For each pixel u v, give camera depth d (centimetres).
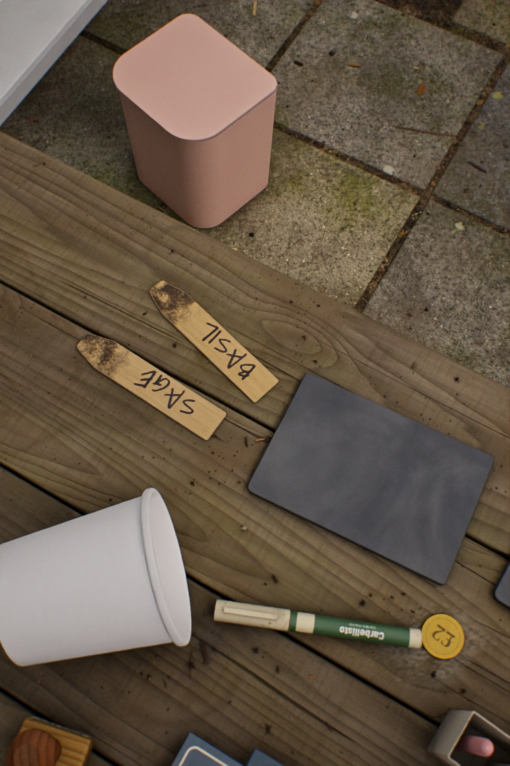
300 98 170.6
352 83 172.5
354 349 59.3
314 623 50.3
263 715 49.2
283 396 57.7
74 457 55.5
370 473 54.9
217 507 54.3
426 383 58.3
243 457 55.8
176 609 50.7
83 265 61.6
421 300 151.6
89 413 56.8
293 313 60.4
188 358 58.7
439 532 53.4
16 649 44.6
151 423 56.6
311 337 59.6
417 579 52.7
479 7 182.4
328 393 57.2
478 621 51.8
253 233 156.6
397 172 163.5
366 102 170.5
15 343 58.8
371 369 58.7
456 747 46.6
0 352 58.5
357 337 59.7
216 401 57.5
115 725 48.8
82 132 165.4
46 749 42.0
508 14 181.7
